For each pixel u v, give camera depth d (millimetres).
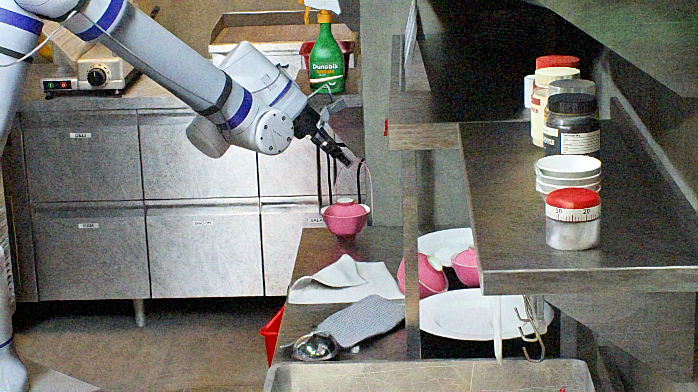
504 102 2456
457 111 2401
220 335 5041
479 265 1593
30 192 4952
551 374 2337
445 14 3206
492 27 2958
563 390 1894
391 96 2538
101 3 2679
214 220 4955
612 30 1563
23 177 4938
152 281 5024
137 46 2768
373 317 2706
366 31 3222
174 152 4894
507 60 2830
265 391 2251
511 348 2558
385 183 3317
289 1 5424
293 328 2692
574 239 1609
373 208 3334
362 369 2349
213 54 4887
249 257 4986
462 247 3106
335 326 2661
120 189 4937
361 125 3377
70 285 5039
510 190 1867
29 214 4975
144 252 4996
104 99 4834
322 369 2352
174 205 4978
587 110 1863
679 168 1740
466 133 2183
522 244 1646
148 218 4961
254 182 4912
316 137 3195
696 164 1635
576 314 1653
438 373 2345
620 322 1654
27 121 4915
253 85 3135
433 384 2348
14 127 4891
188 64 2844
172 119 4886
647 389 2024
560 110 1863
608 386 2266
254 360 4808
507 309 2727
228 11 5443
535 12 3197
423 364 2344
